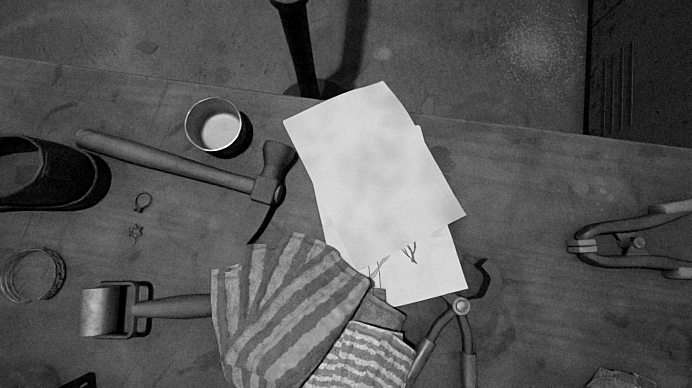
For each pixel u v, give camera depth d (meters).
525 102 1.121
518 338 0.418
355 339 0.362
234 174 0.426
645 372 0.412
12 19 1.161
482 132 0.458
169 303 0.389
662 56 0.800
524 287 0.427
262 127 0.459
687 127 0.715
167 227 0.437
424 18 1.167
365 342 0.360
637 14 0.894
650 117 0.808
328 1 1.176
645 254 0.414
